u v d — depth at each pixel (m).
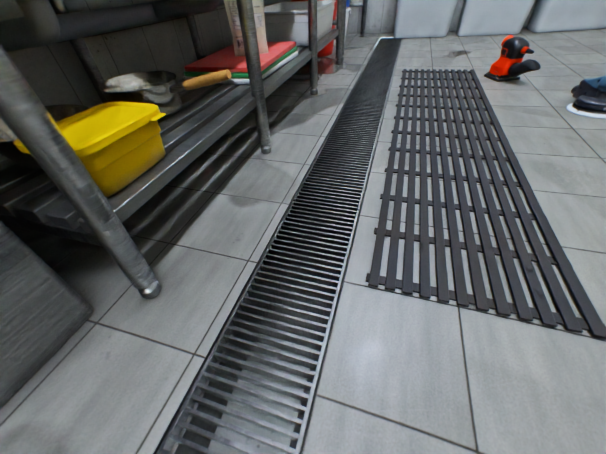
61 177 0.347
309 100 1.287
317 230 0.655
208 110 0.741
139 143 0.481
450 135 0.935
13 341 0.402
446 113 1.072
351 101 1.251
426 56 1.768
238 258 0.590
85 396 0.410
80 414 0.394
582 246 0.567
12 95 0.290
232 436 0.443
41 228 0.468
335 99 1.279
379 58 1.810
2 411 0.405
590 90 1.009
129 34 1.102
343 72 1.606
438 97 1.202
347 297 0.506
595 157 0.802
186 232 0.659
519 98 1.160
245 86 0.884
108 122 0.458
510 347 0.428
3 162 0.569
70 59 0.927
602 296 0.486
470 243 0.575
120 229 0.428
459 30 2.122
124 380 0.422
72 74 0.938
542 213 0.631
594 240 0.578
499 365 0.411
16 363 0.411
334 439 0.355
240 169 0.859
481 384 0.393
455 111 1.081
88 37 0.968
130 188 0.478
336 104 1.231
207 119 0.709
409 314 0.475
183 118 0.713
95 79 0.936
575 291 0.484
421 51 1.874
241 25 0.694
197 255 0.602
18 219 0.472
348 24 2.493
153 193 0.501
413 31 2.184
